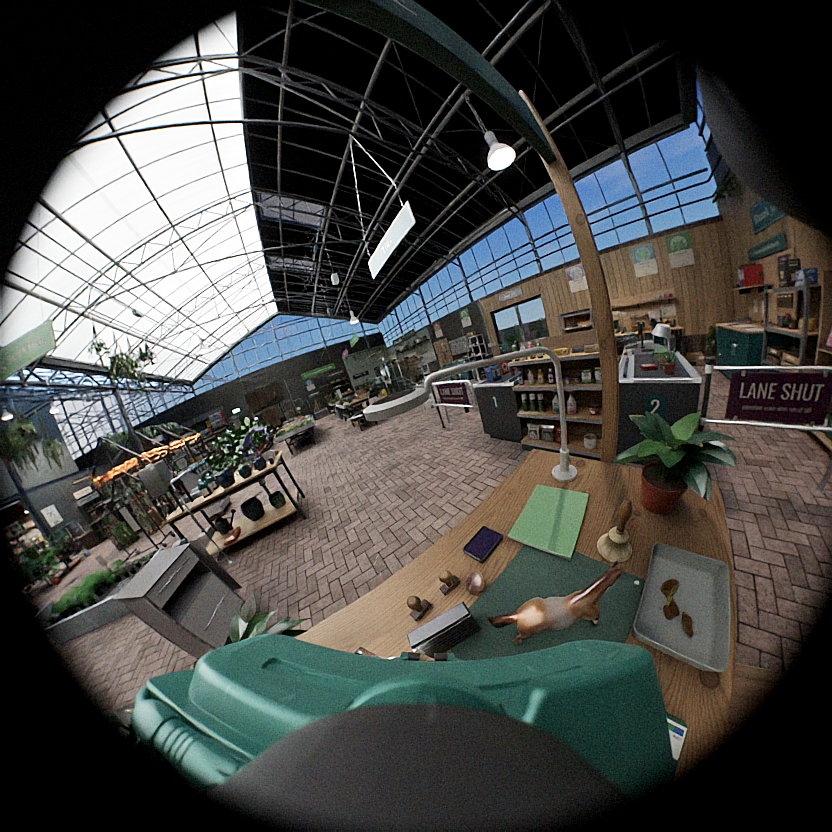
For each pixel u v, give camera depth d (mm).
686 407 886
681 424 288
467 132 2133
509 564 386
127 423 2885
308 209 3856
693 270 1858
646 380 1093
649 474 343
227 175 1891
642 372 1228
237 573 1390
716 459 183
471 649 237
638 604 187
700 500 261
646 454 290
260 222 3737
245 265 4720
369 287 8921
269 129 1481
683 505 283
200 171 1407
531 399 2045
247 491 3631
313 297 9106
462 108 1651
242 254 2895
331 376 12232
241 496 3431
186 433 7226
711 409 1319
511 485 651
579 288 4007
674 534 247
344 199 3758
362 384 13494
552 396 2048
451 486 2158
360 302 10470
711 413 1275
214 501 1569
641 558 253
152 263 2021
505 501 591
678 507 288
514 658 64
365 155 2592
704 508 241
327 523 2055
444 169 3081
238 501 3209
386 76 1073
